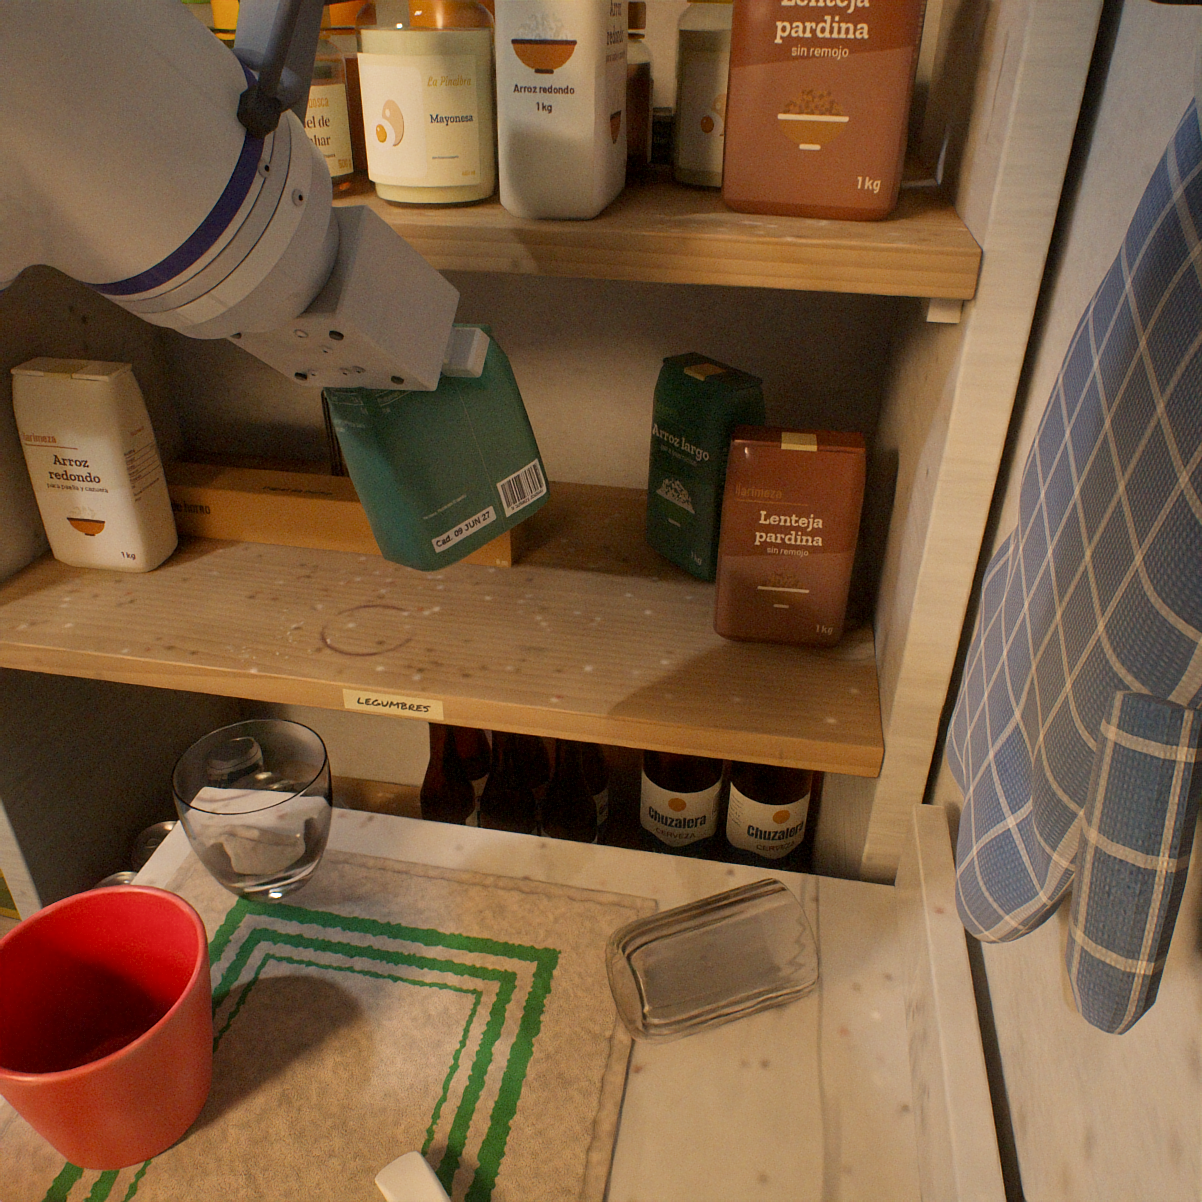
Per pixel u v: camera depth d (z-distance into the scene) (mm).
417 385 471
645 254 539
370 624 797
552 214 554
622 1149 497
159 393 1042
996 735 317
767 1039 551
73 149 301
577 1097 518
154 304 368
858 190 552
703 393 793
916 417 686
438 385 512
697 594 843
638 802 1252
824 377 946
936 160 716
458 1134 500
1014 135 483
